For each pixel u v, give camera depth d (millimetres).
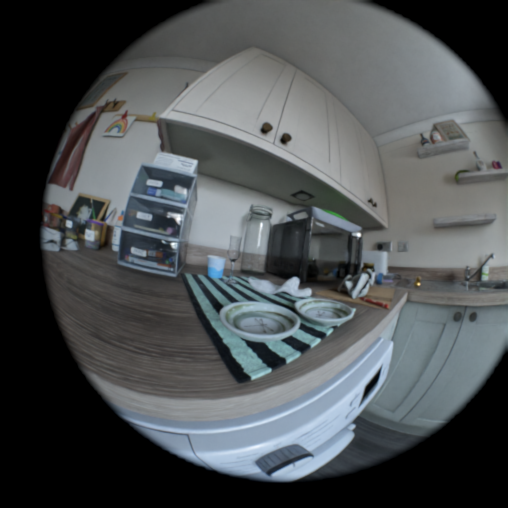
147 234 236
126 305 84
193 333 108
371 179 865
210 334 113
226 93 299
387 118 806
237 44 293
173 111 208
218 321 146
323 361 100
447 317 225
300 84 522
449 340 172
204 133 307
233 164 487
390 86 471
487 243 254
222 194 623
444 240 593
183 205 296
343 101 800
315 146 525
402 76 321
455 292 242
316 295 367
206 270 469
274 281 505
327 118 622
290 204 854
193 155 411
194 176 311
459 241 481
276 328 146
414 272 753
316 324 175
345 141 694
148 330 74
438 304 279
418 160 780
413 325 338
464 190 434
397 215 962
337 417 63
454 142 382
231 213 648
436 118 472
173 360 58
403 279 731
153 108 328
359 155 799
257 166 497
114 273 130
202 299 200
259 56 365
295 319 152
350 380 111
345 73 517
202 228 565
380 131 997
